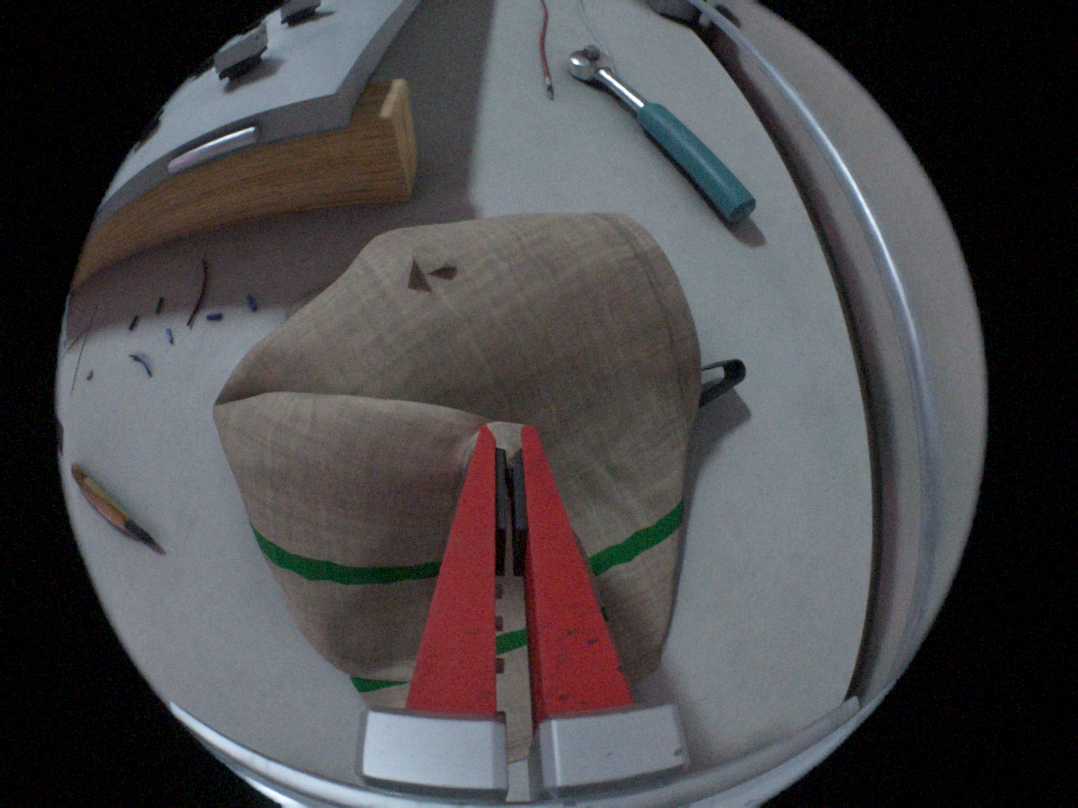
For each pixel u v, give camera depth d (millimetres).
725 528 174
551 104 237
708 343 196
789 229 226
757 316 204
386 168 177
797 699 150
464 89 237
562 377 137
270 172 164
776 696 151
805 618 163
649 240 132
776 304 207
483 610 55
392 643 141
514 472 86
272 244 195
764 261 215
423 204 206
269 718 132
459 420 99
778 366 197
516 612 152
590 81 250
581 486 154
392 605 136
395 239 133
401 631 142
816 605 165
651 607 155
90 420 157
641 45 281
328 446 104
